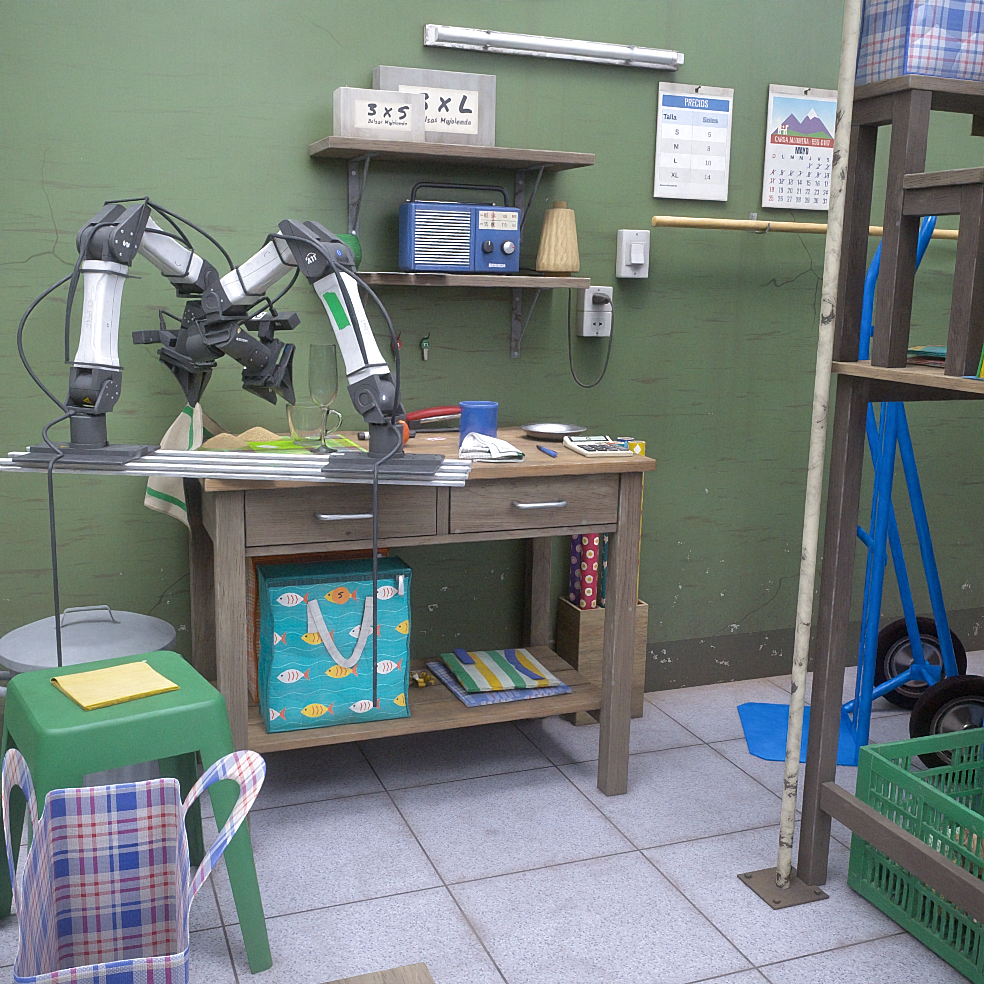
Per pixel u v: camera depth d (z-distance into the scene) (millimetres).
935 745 2066
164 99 2307
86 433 2001
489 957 1830
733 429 2959
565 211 2493
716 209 2819
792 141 2851
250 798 1314
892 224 1765
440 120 2434
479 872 2089
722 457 2963
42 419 2337
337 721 2252
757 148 2828
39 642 2147
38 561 2387
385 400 1968
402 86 2392
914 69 1725
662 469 2904
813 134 2870
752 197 2850
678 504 2941
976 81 1750
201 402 2448
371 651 2252
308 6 2375
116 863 1556
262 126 2386
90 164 2279
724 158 2790
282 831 2224
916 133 1729
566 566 2854
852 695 3032
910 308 1787
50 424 1970
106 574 2443
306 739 2187
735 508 3009
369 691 2254
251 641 2363
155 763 2288
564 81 2611
